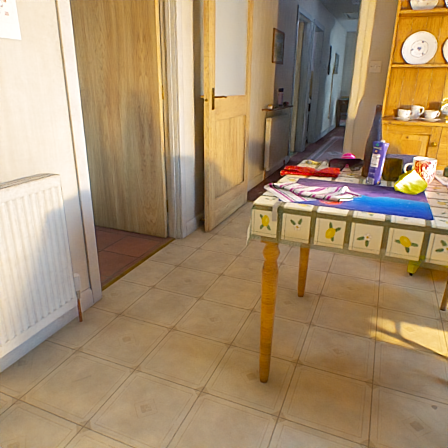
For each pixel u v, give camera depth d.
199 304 2.029
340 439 1.268
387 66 2.964
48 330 1.745
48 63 1.559
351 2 6.507
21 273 1.460
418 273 2.397
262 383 1.500
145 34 2.425
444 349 1.708
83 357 1.628
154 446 1.234
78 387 1.468
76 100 1.705
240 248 2.725
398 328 1.851
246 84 3.313
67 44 1.614
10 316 1.447
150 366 1.582
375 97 3.062
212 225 3.037
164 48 2.453
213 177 2.920
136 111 2.624
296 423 1.325
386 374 1.556
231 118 3.125
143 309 1.978
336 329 1.837
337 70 9.360
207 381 1.506
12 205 1.381
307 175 1.597
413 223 1.068
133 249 2.685
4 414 1.345
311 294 2.141
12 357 1.581
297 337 1.775
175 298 2.082
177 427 1.304
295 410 1.378
